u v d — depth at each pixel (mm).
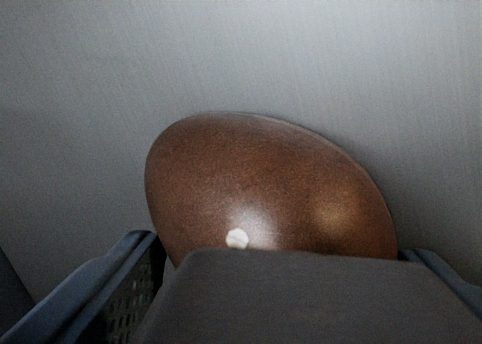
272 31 120
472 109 113
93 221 178
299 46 119
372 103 120
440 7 105
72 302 73
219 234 87
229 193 88
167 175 98
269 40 121
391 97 118
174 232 96
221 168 91
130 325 89
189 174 94
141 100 144
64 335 65
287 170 89
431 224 131
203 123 103
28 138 168
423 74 113
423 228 133
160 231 102
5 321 210
